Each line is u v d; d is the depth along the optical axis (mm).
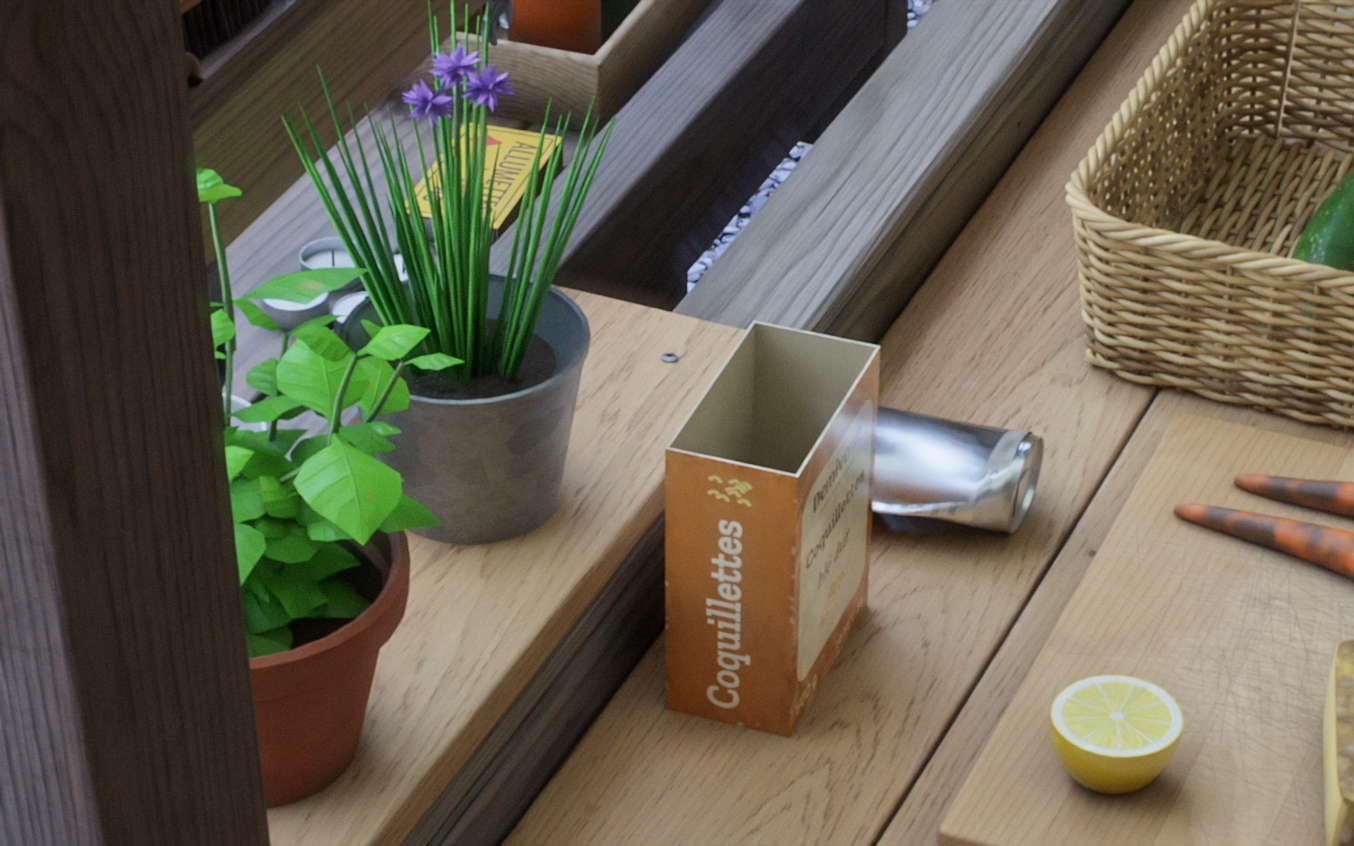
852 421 1603
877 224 1876
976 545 1759
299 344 1370
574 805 1602
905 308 1931
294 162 1613
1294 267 1760
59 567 1073
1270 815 1568
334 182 1482
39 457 1044
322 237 2127
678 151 2063
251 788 1248
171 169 1065
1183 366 1875
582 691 1636
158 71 1040
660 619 1711
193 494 1141
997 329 1914
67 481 1060
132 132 1036
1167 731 1558
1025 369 1883
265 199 1597
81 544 1079
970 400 1860
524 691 1569
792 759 1628
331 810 1465
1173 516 1747
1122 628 1676
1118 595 1697
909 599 1724
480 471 1575
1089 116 2097
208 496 1151
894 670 1681
